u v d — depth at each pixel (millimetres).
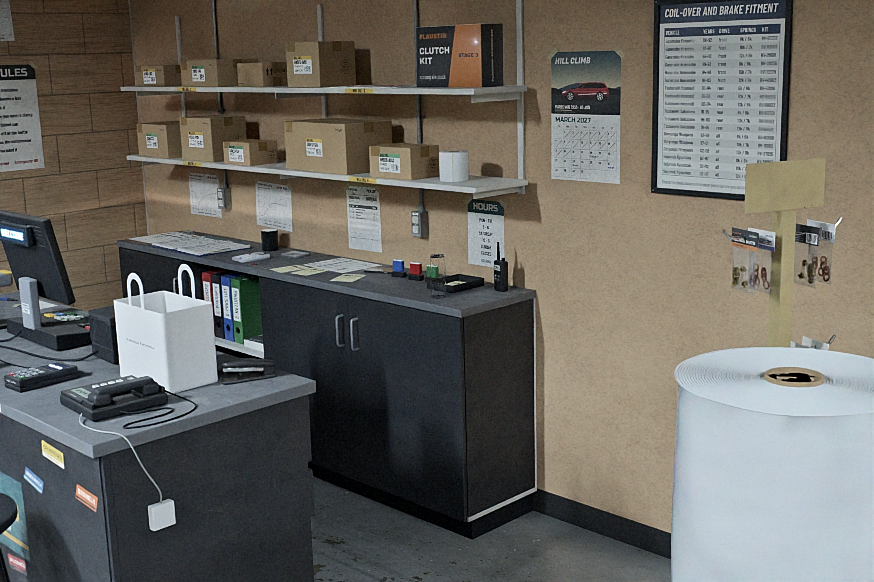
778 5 3240
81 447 2469
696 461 1518
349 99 4682
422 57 4012
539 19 3884
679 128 3550
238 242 5233
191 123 5039
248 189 5322
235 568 2781
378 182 4156
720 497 1484
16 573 2949
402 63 4415
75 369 2943
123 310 2872
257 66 4656
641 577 3751
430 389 4011
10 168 5463
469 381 3914
